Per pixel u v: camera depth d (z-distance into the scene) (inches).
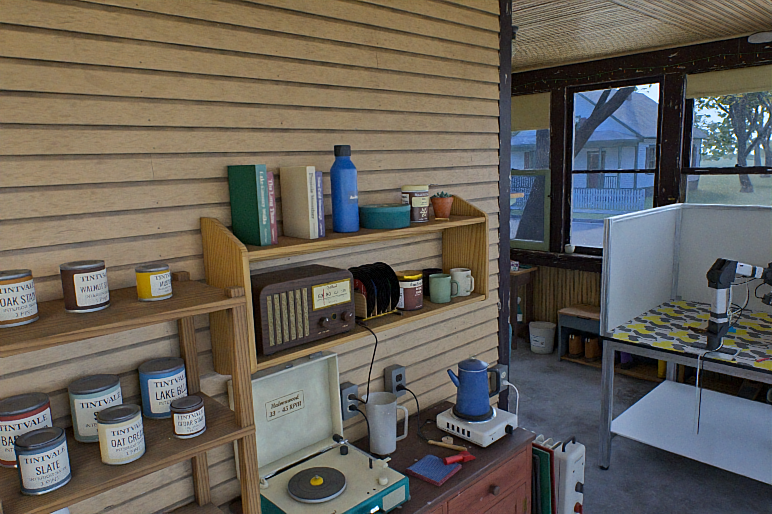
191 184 60.47
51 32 50.12
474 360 82.21
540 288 215.42
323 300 64.35
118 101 54.55
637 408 138.68
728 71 160.73
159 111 57.25
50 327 42.73
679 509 113.73
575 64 192.45
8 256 49.64
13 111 48.64
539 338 204.80
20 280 43.41
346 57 72.84
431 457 75.72
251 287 60.26
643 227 134.50
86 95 52.62
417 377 89.12
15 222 49.75
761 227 136.23
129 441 46.90
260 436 68.10
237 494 68.31
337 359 73.08
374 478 65.75
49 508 41.71
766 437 122.71
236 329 51.13
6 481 44.82
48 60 49.97
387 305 72.54
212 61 60.53
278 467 68.11
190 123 59.46
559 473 89.71
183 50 58.36
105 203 54.53
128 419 46.68
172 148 58.41
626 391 171.05
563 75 196.16
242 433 52.55
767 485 120.89
